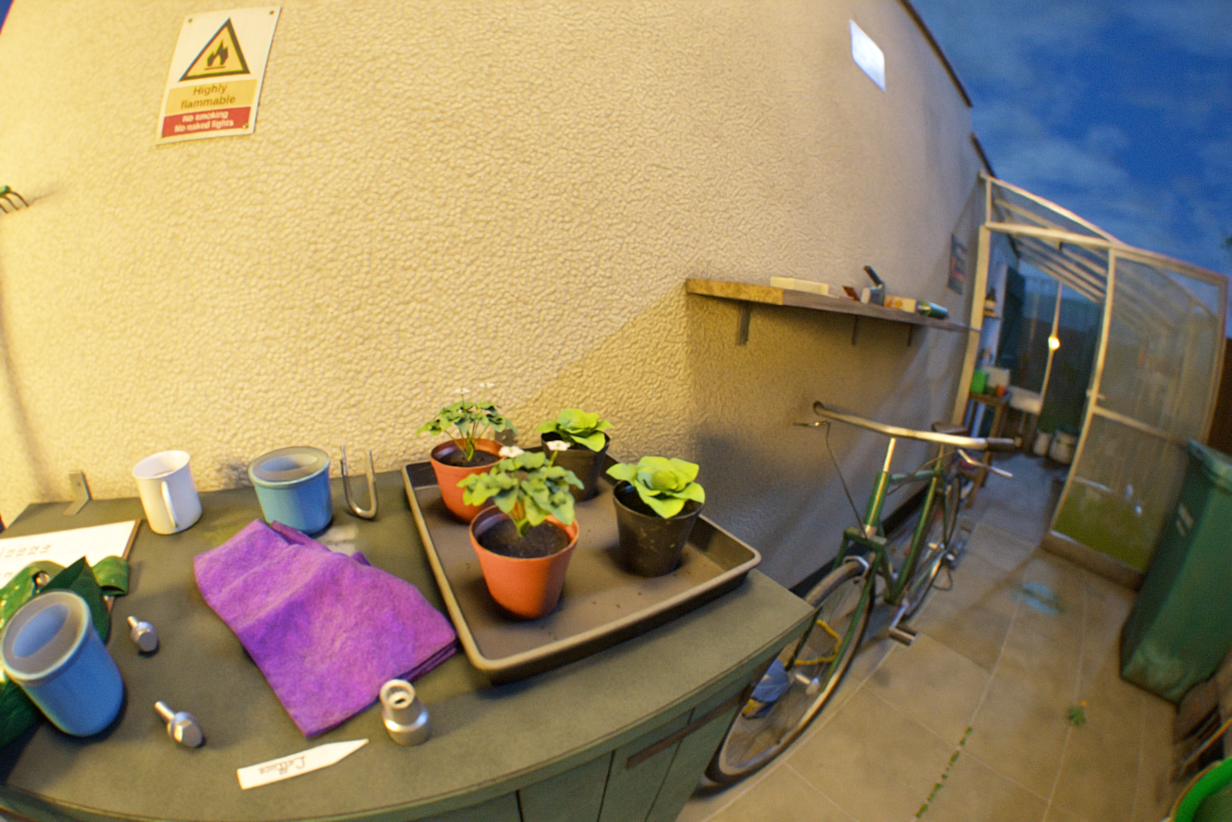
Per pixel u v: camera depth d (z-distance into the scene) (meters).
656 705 0.264
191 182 0.348
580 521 0.507
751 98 0.762
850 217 1.053
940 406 2.060
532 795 0.271
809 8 0.785
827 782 0.775
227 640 0.242
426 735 0.215
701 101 0.703
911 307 0.964
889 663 1.178
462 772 0.196
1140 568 1.000
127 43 0.204
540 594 0.327
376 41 0.414
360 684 0.240
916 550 1.147
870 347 1.290
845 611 1.494
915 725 0.885
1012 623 1.196
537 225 0.620
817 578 1.585
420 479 0.546
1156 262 0.903
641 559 0.401
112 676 0.130
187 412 0.417
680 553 0.414
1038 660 0.939
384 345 0.552
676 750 0.382
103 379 0.331
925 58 1.218
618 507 0.398
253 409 0.472
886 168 1.127
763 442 1.065
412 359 0.578
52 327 0.262
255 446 0.483
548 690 0.273
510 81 0.529
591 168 0.636
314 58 0.380
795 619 0.350
